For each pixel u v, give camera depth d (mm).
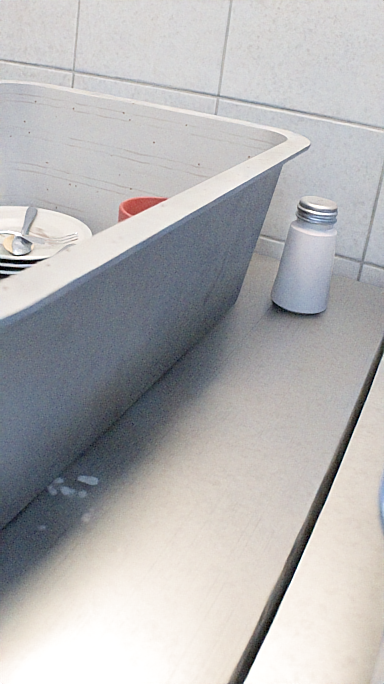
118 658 284
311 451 446
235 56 756
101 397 406
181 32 778
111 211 733
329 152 733
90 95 725
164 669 280
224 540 361
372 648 296
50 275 270
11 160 770
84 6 829
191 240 447
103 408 417
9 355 282
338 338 609
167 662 284
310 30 708
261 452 440
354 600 325
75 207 754
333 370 553
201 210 382
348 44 693
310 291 635
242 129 653
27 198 780
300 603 322
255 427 467
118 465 414
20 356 292
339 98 713
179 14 774
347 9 684
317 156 741
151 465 418
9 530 352
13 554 336
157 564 341
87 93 733
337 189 740
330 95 717
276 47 731
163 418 467
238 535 366
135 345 426
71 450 394
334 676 281
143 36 802
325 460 437
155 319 442
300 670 284
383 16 669
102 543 351
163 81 806
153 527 366
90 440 418
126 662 282
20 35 885
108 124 720
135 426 455
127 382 440
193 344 559
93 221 745
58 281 266
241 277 626
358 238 742
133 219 347
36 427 336
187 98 797
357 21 683
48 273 272
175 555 348
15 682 266
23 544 344
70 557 339
